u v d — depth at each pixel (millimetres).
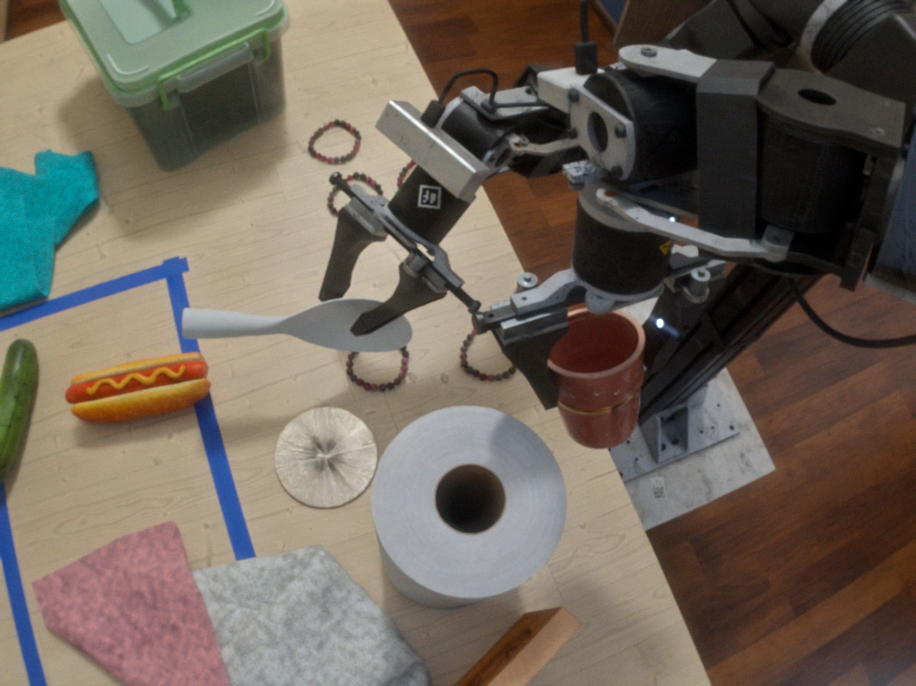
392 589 602
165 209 753
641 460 1016
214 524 611
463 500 529
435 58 2006
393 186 792
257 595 573
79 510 600
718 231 294
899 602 1405
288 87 848
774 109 244
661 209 333
